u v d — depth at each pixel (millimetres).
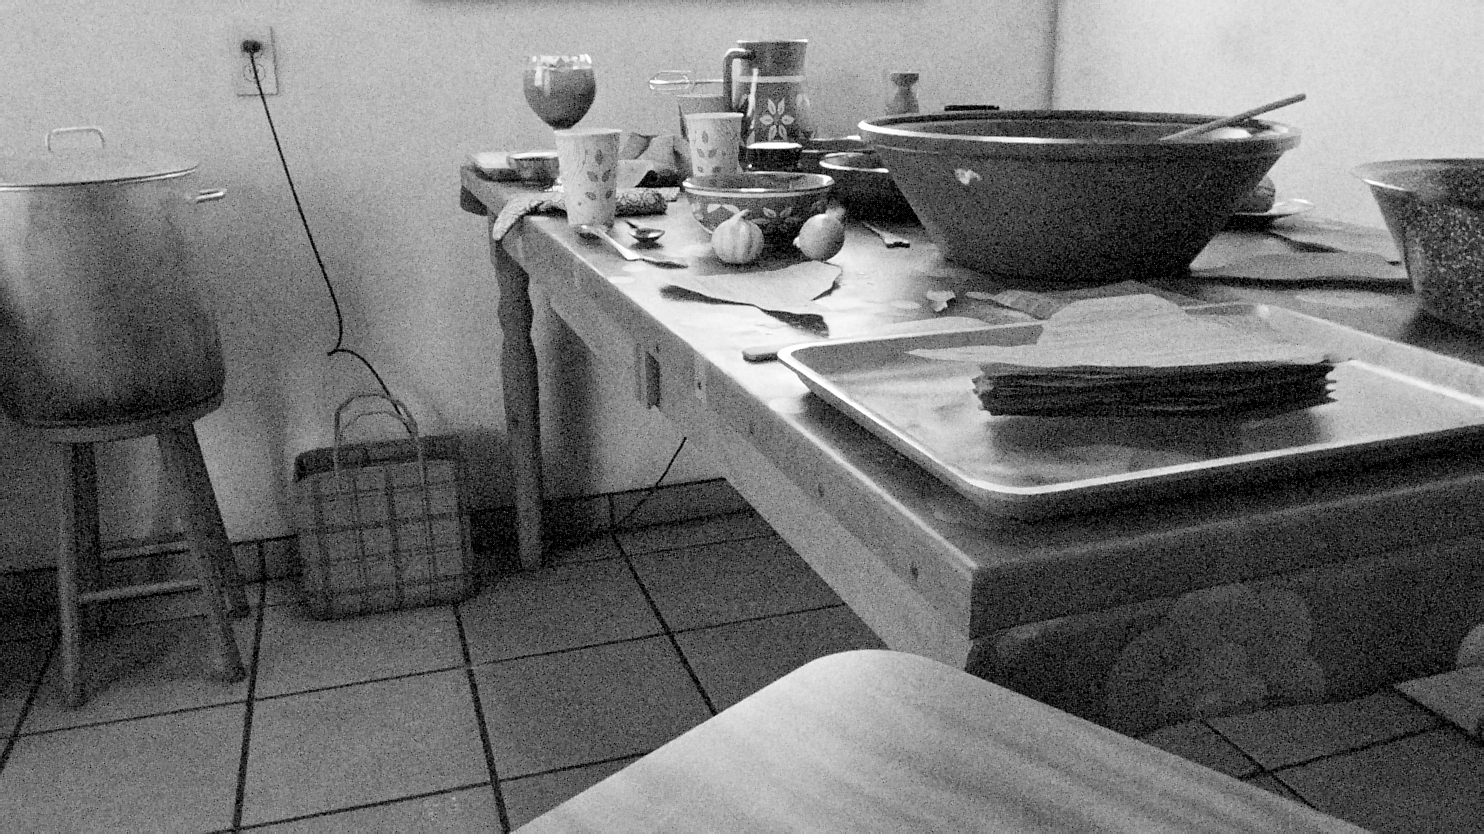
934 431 669
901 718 429
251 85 2008
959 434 664
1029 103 2520
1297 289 1036
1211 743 1704
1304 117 1886
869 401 725
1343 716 1763
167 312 1719
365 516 2058
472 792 1615
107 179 1615
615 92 2224
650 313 970
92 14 1903
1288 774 1627
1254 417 658
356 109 2081
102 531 2134
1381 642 593
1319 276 1031
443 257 2204
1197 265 1145
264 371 2153
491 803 1592
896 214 1421
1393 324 909
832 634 2035
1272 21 1925
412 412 2265
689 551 2370
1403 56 1695
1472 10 1581
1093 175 974
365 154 2107
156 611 2134
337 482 2024
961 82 2454
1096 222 1013
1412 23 1674
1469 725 1703
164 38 1948
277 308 2130
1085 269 1056
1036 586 512
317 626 2078
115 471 2113
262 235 2087
